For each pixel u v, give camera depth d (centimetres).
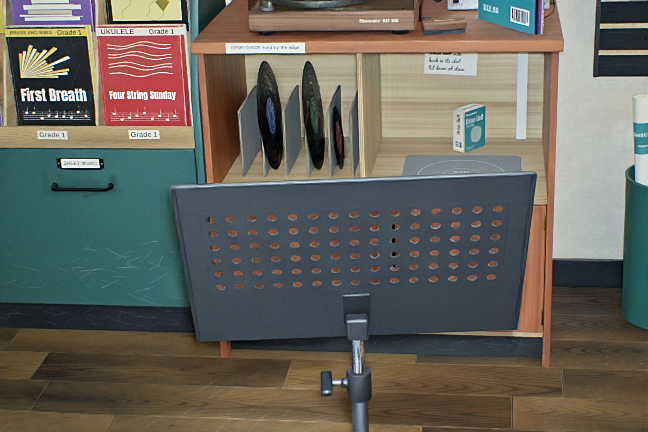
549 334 323.6
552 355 333.3
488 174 160.7
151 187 334.7
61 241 344.9
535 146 346.8
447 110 354.8
